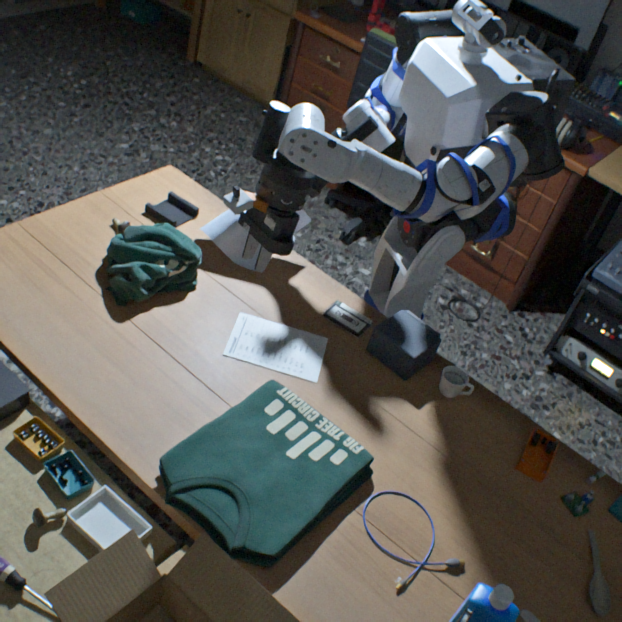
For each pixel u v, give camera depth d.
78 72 4.127
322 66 3.492
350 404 1.628
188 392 1.551
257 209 1.316
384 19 3.573
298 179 1.245
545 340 3.253
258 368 1.647
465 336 3.150
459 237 1.792
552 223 3.055
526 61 1.596
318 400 1.616
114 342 1.608
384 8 3.740
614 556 1.472
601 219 3.385
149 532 1.328
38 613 1.181
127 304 1.703
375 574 1.331
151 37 4.675
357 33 3.382
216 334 1.696
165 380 1.561
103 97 3.974
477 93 1.478
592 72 3.487
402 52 1.745
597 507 1.560
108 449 1.410
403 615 1.281
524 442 1.656
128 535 1.142
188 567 1.151
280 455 1.447
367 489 1.468
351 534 1.383
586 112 3.159
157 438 1.448
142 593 1.128
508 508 1.508
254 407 1.512
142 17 4.773
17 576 1.195
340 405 1.619
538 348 3.200
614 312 2.885
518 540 1.453
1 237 1.775
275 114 1.210
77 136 3.634
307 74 3.565
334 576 1.310
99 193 1.991
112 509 1.352
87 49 4.364
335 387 1.656
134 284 1.665
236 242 1.870
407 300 1.944
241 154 3.837
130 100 4.011
